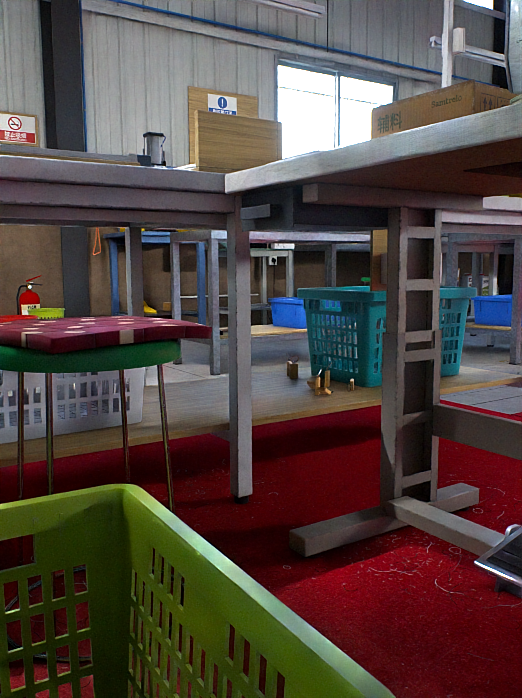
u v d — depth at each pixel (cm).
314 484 169.3
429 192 132.8
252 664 52.4
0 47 483.6
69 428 147.2
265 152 147.5
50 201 123.7
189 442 210.4
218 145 140.8
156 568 70.1
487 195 142.2
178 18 557.2
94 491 78.4
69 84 482.7
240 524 143.4
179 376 337.1
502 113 78.3
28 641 74.7
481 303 399.8
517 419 238.5
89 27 517.4
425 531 126.6
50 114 505.3
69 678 77.3
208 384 207.6
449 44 241.6
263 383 208.7
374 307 195.9
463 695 86.0
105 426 152.2
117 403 170.2
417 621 104.0
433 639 98.9
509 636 99.6
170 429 150.7
